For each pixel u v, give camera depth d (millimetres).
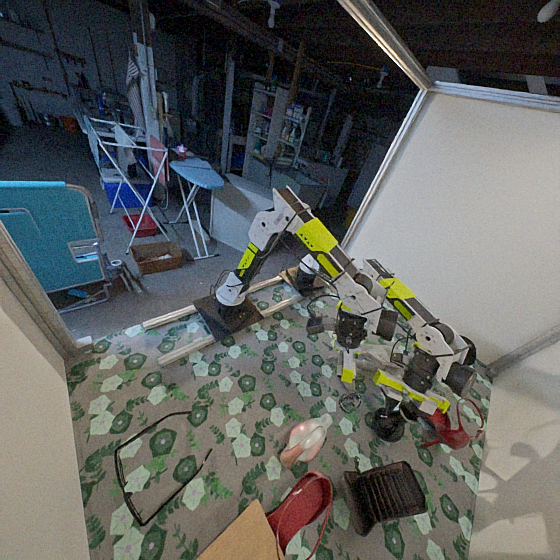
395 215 1007
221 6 2252
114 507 363
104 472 391
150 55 2195
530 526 386
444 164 829
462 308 905
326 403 596
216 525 377
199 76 3734
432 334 472
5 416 244
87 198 1009
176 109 5306
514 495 448
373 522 421
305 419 549
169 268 2018
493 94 680
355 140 6125
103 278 1483
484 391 781
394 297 548
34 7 3595
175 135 5565
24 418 278
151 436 446
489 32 1559
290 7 2271
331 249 426
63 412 406
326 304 932
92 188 2856
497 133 709
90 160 3268
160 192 3059
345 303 429
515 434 562
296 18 2249
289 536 354
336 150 4873
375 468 478
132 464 408
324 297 967
